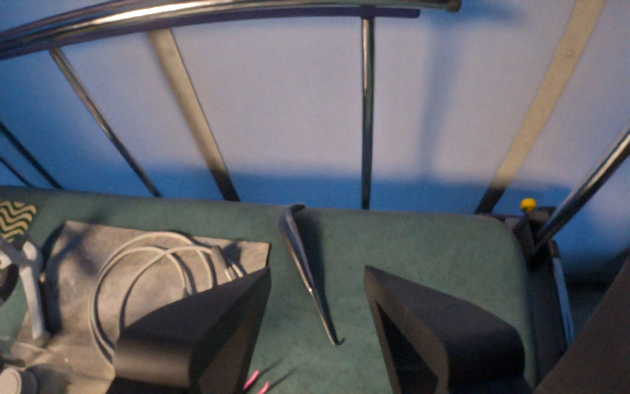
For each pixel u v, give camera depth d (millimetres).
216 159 679
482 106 479
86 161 757
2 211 477
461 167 601
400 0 259
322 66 471
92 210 457
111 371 319
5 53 359
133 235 422
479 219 392
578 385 232
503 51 396
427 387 91
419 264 365
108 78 528
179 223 429
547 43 369
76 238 428
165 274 386
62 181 860
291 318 346
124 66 504
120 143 488
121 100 571
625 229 686
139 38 456
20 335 346
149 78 521
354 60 455
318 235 401
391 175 653
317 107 537
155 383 65
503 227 379
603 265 861
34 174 854
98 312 361
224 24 429
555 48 371
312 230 406
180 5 288
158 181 785
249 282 116
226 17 310
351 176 673
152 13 295
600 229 703
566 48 365
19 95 581
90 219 447
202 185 771
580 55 368
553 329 404
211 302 94
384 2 264
